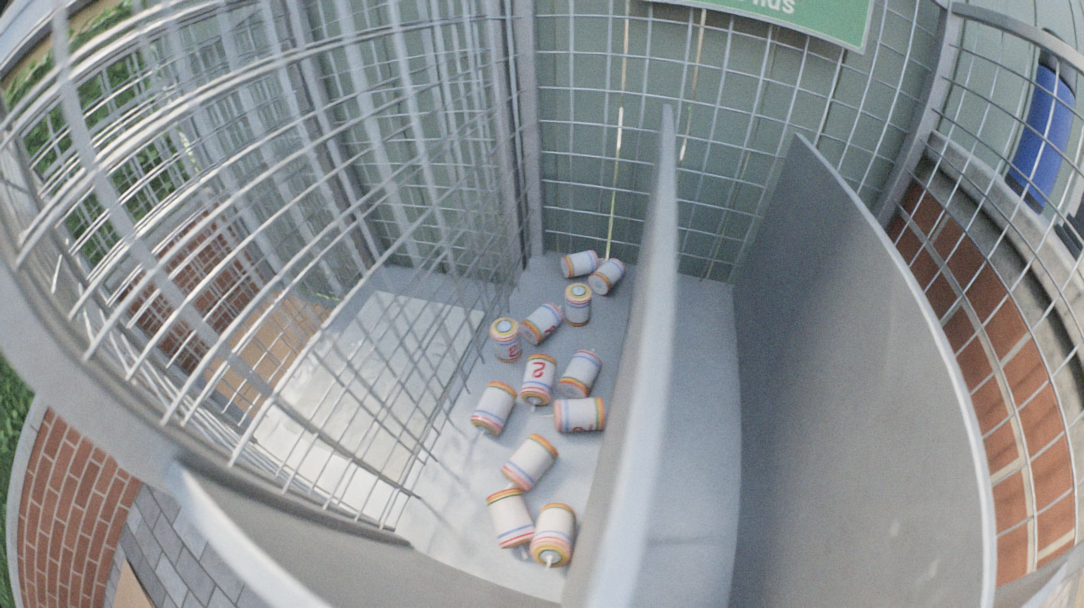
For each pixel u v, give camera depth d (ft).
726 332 1.640
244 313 0.439
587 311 1.635
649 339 0.415
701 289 1.860
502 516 0.993
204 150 2.407
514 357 1.543
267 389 0.490
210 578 1.515
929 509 0.284
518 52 1.236
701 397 1.399
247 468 0.533
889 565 0.314
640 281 0.874
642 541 0.259
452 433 1.327
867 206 1.288
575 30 1.207
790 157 1.163
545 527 0.931
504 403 1.301
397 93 1.647
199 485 0.268
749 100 1.196
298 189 2.458
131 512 1.599
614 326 1.695
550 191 1.900
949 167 0.735
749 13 0.847
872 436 0.510
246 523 0.278
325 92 1.625
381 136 1.882
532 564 0.980
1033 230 0.321
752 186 1.494
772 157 1.349
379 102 1.699
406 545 0.998
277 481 0.636
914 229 1.061
